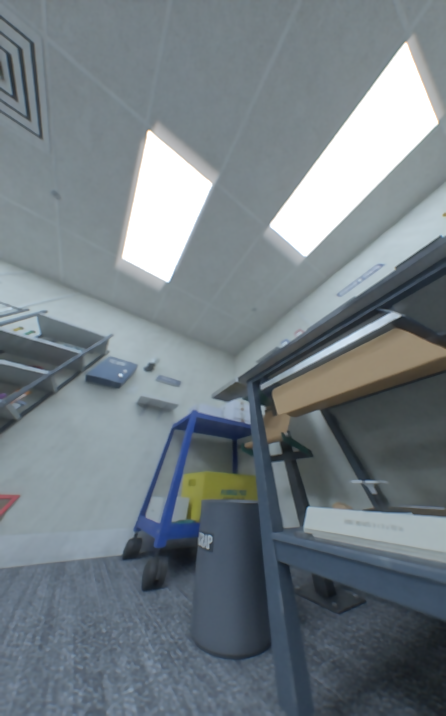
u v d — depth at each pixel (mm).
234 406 1520
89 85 1054
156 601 475
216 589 382
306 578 629
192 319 2469
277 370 710
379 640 367
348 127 1148
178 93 1068
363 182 1347
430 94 1051
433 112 1096
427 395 730
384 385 401
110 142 1225
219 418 1226
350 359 442
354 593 541
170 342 2358
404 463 674
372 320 534
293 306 2258
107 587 535
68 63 1000
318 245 1700
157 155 1262
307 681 238
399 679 289
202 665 303
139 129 1178
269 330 2469
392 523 282
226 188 1397
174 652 326
